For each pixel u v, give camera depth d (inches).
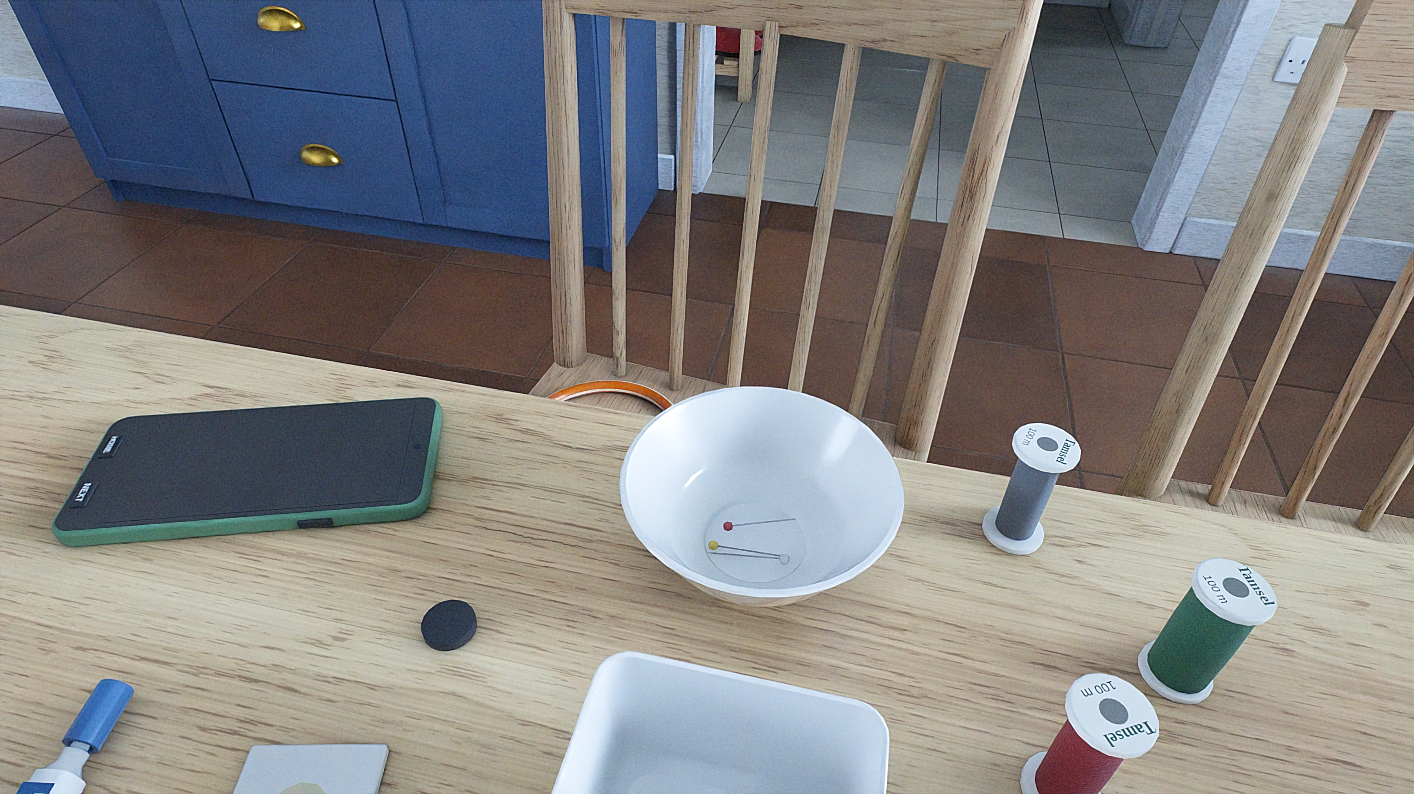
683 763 10.85
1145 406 61.29
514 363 63.79
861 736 9.62
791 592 11.06
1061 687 11.95
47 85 94.11
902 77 109.27
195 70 68.95
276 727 11.31
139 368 16.89
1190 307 70.92
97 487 14.00
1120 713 9.46
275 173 73.92
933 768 11.04
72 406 16.01
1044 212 82.85
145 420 15.23
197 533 13.60
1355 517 29.86
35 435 15.41
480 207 71.68
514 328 67.11
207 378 16.69
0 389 16.34
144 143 75.49
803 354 31.70
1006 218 81.82
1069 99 104.65
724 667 12.09
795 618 12.73
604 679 9.76
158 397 16.24
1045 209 83.31
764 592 11.05
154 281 71.24
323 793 10.47
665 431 13.62
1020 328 68.26
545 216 70.74
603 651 12.26
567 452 15.31
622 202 31.13
